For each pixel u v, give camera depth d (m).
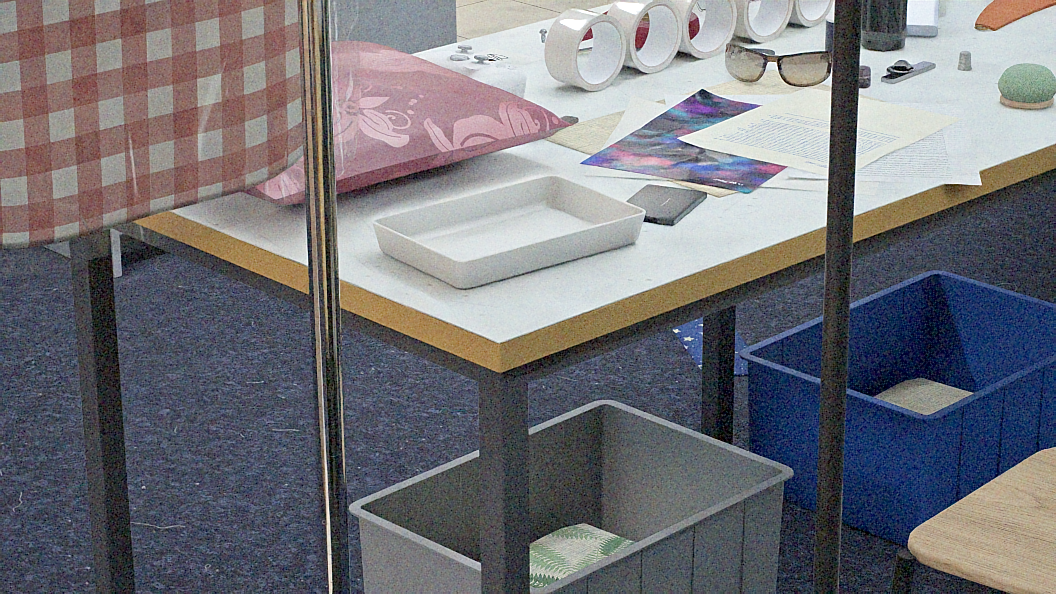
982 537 2.730
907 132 2.970
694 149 2.915
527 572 2.547
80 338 3.007
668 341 4.452
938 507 3.693
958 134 2.967
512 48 3.325
